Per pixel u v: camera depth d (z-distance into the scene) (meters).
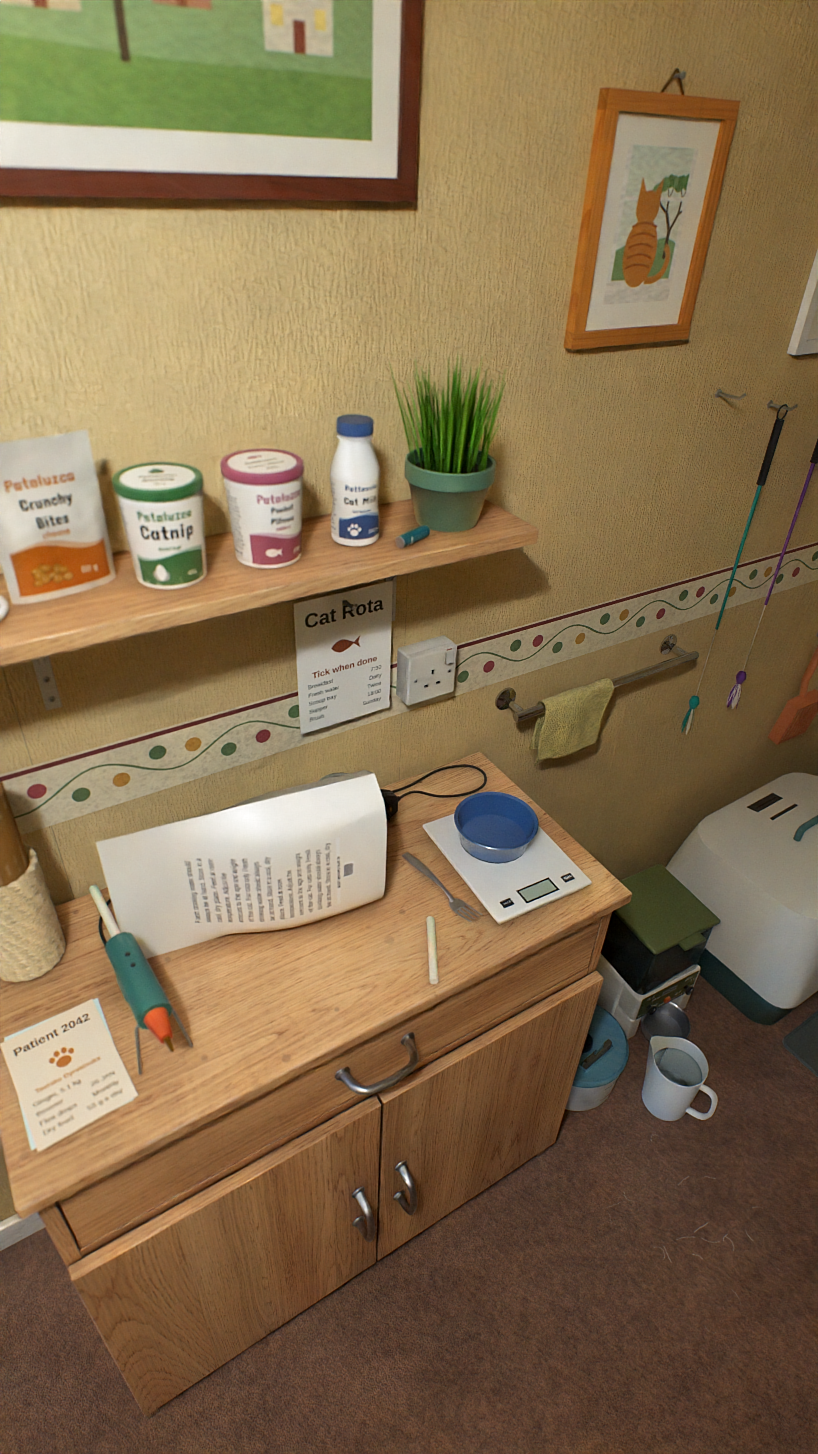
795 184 1.127
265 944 1.040
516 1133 1.400
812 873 1.736
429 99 0.814
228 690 1.067
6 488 0.727
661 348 1.155
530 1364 1.328
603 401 1.149
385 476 1.021
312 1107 1.009
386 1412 1.270
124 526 0.799
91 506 0.778
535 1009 1.189
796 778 2.022
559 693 1.461
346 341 0.901
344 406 0.941
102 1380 1.287
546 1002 1.200
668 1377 1.322
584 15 0.852
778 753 2.111
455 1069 1.126
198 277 0.787
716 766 1.958
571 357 1.078
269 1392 1.284
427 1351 1.336
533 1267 1.443
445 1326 1.366
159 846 0.918
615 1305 1.401
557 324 1.039
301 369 0.890
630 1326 1.377
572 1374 1.320
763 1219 1.526
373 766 1.297
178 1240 0.963
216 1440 1.234
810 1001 1.927
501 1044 1.165
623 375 1.143
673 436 1.264
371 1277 1.420
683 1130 1.658
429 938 1.047
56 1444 1.222
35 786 0.988
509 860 1.144
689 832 2.076
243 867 0.947
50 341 0.749
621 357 1.124
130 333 0.781
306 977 1.002
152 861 0.928
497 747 1.447
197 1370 1.202
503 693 1.368
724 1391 1.310
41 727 0.951
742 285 1.174
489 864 1.144
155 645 0.974
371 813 0.977
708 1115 1.607
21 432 0.776
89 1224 0.881
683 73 0.927
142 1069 0.895
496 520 1.009
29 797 0.991
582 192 0.959
